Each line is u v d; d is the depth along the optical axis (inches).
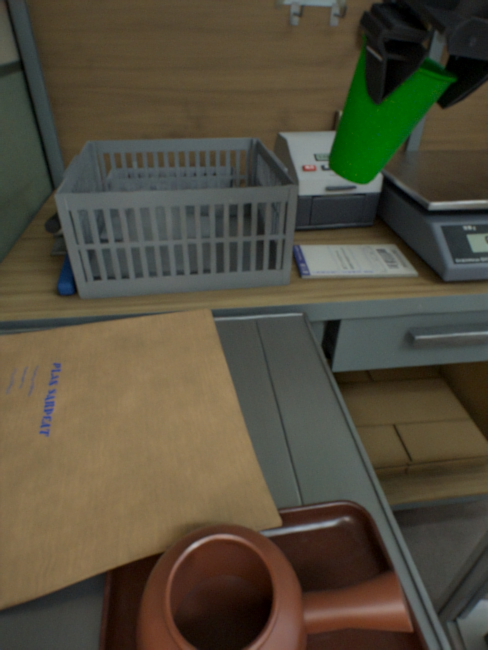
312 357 20.79
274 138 41.02
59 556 12.38
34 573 12.06
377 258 29.18
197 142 31.57
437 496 42.24
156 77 36.78
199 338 21.60
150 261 28.43
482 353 29.45
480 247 26.60
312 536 13.39
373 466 42.63
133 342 21.24
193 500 13.73
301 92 38.92
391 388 50.53
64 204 21.34
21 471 15.12
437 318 26.99
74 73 35.85
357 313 25.61
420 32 10.99
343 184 31.46
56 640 11.17
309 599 10.09
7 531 13.29
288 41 36.44
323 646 11.03
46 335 21.59
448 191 28.54
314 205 31.94
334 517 13.78
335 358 27.94
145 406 17.76
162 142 31.17
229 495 13.90
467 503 48.45
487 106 41.78
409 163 34.15
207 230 32.79
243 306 24.41
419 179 30.65
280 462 15.80
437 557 43.48
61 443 16.14
